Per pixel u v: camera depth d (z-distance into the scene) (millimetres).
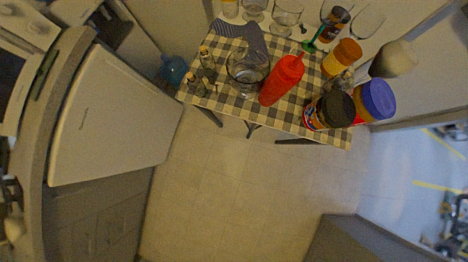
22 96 153
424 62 284
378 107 180
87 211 345
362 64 497
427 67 289
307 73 372
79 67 272
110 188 492
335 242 642
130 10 538
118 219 545
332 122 221
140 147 646
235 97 354
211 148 1043
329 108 220
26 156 141
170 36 755
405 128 689
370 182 972
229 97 353
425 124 520
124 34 539
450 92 276
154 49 833
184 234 887
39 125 162
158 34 750
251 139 1060
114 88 402
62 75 204
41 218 139
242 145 1050
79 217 300
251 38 391
